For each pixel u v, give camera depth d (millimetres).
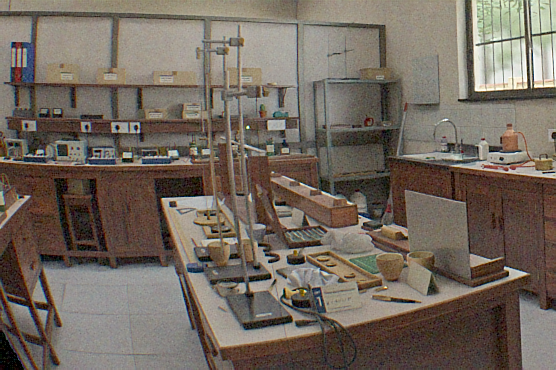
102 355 1433
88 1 5298
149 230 3031
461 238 1324
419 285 1256
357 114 5202
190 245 1472
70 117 3087
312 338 931
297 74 4778
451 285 1300
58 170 2504
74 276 2267
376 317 1060
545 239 2838
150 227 3037
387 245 1634
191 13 6538
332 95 5026
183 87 3757
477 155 4086
